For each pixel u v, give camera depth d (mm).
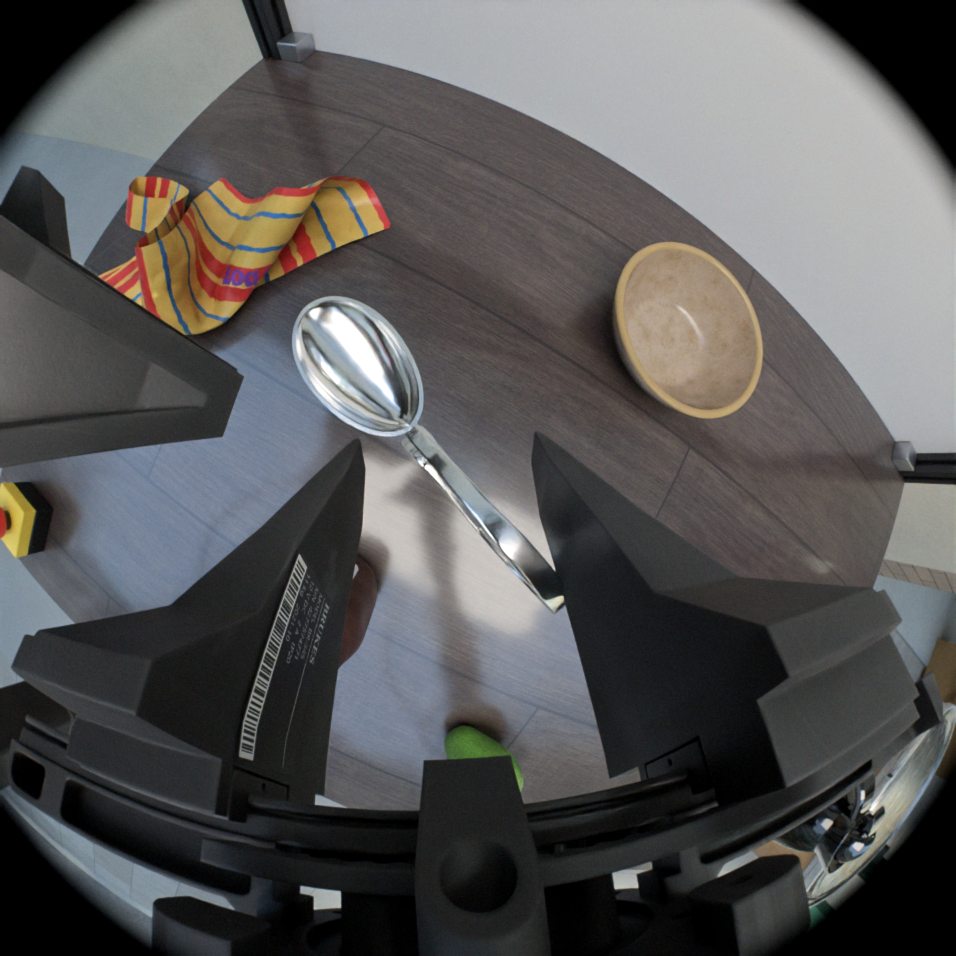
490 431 372
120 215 328
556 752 384
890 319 286
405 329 364
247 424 353
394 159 360
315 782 61
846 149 173
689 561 57
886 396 384
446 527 370
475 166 367
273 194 275
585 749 387
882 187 173
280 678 54
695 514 392
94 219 979
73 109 630
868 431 424
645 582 54
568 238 377
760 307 400
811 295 364
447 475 90
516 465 375
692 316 377
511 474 375
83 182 958
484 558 374
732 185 310
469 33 272
